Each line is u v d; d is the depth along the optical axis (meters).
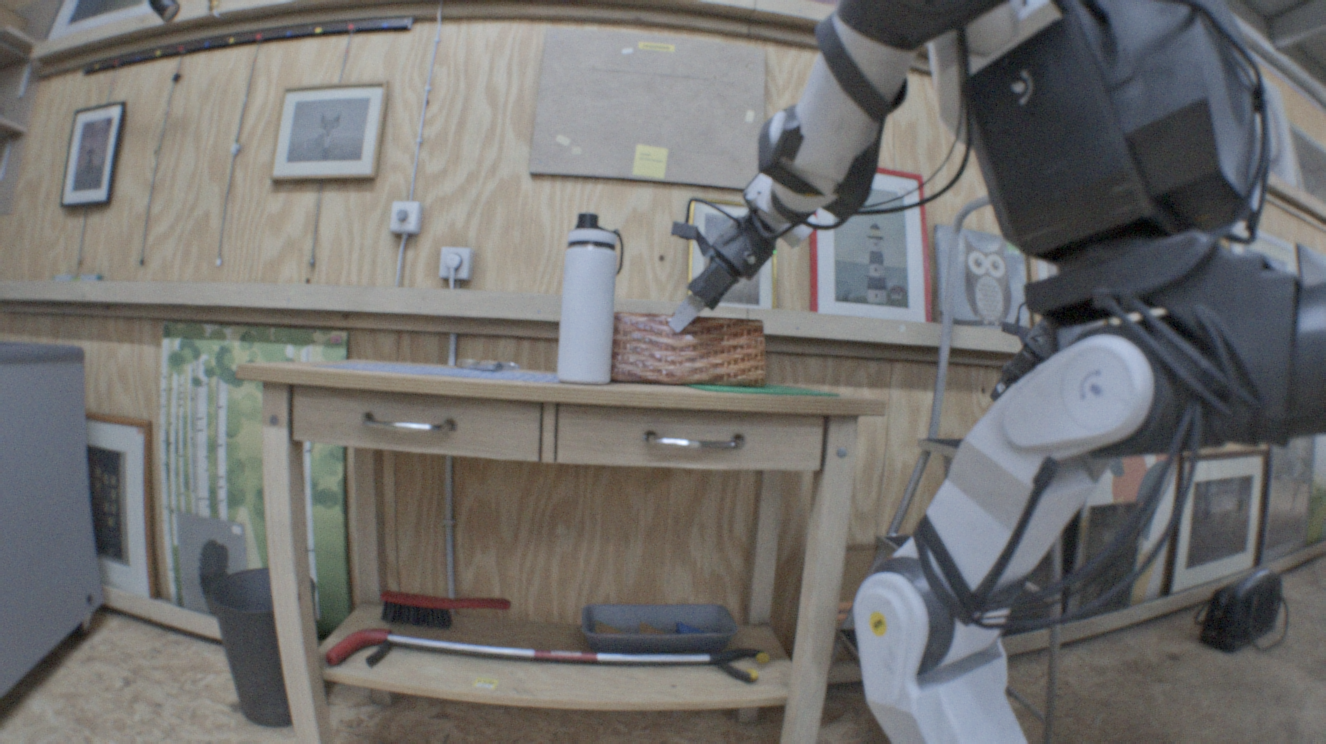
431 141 1.223
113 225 1.109
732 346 0.898
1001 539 0.479
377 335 1.214
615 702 0.825
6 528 0.643
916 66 1.338
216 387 1.140
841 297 1.288
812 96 0.513
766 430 0.801
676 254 1.290
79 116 1.047
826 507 0.806
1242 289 0.274
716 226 1.284
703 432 0.791
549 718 1.116
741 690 0.877
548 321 1.238
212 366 1.140
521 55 1.244
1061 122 0.376
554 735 1.054
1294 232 1.611
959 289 1.330
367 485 1.053
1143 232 0.376
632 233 1.279
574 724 1.104
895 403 1.355
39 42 1.028
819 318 1.242
